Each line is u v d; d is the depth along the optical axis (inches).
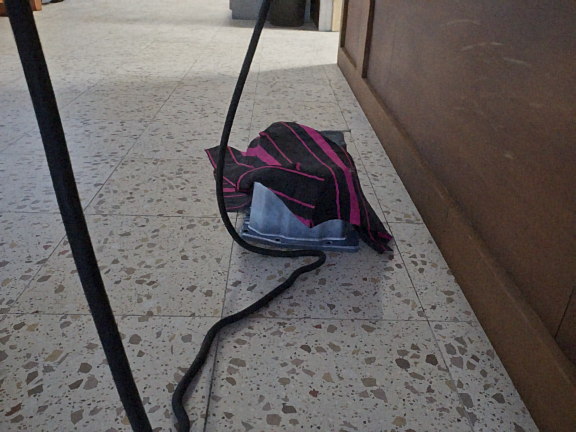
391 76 54.17
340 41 90.91
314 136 38.63
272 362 25.04
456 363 25.58
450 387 24.12
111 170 45.46
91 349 25.28
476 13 31.88
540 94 24.00
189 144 52.46
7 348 25.10
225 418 21.92
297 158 36.33
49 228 35.75
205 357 24.77
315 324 27.76
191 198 41.10
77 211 10.68
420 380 24.43
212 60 93.01
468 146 32.52
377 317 28.56
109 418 21.66
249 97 70.57
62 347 25.32
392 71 53.79
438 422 22.26
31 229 35.52
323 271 32.47
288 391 23.43
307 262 33.33
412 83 45.96
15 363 24.23
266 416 22.11
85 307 28.17
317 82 80.88
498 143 28.25
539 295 23.59
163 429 21.28
